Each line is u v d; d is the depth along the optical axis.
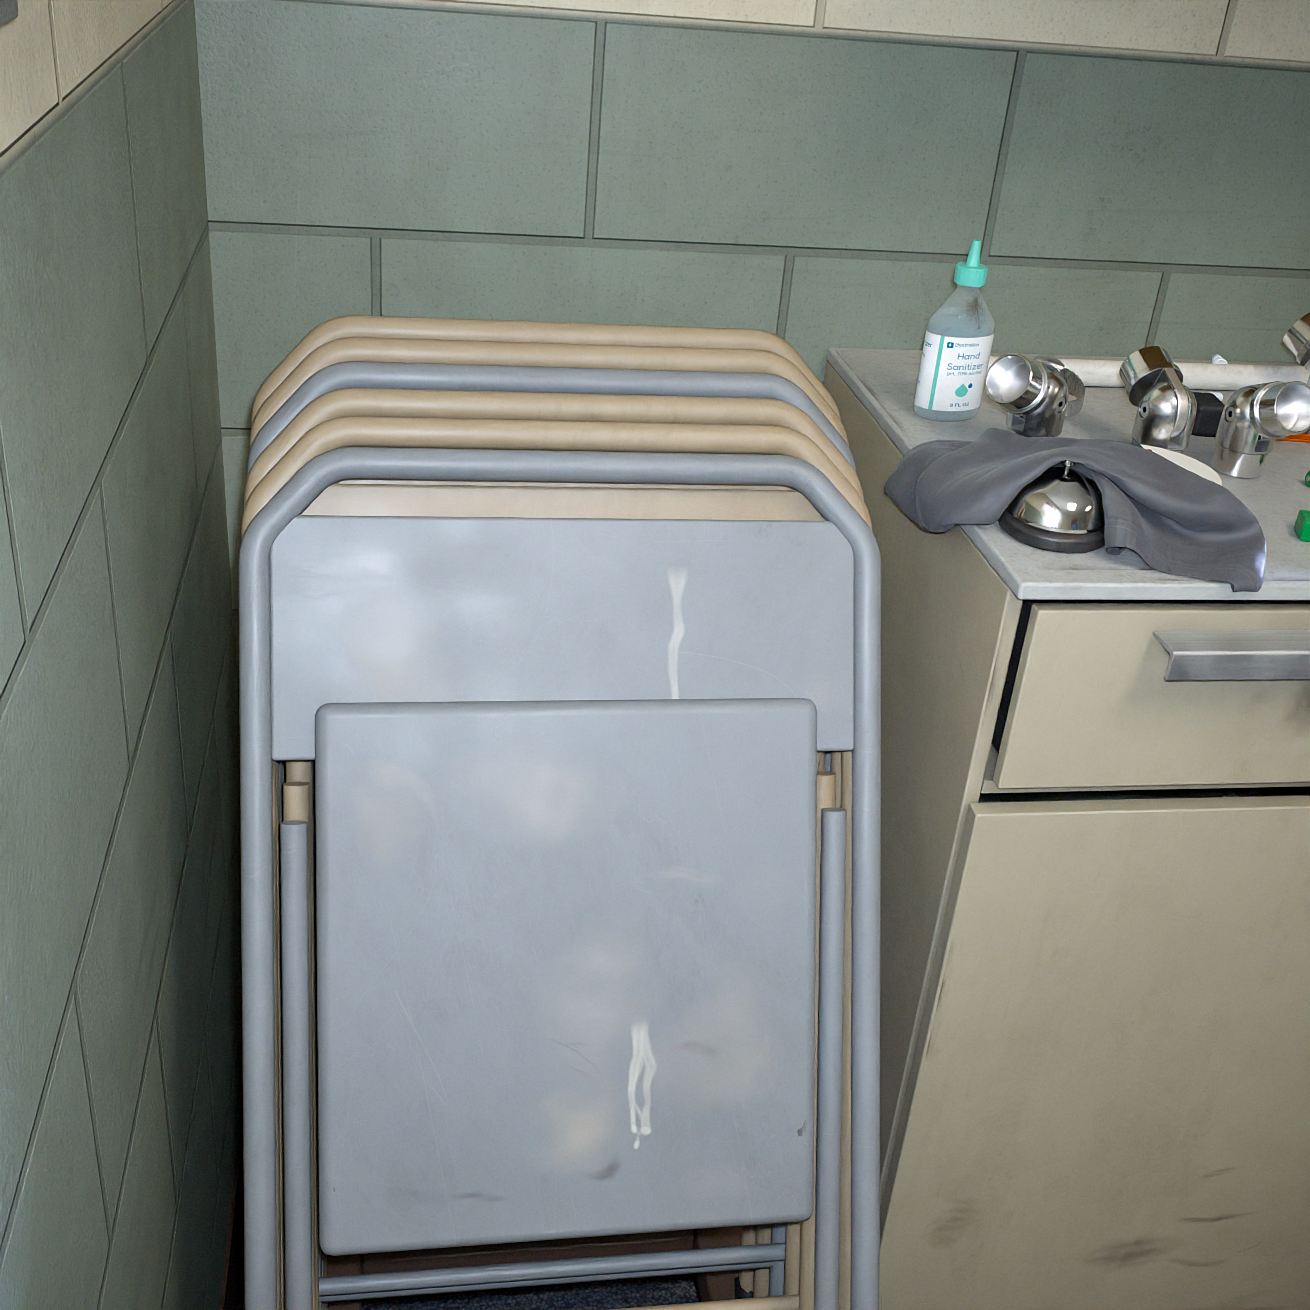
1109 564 1.115
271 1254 1.041
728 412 1.117
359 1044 1.043
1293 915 1.276
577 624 1.070
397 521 1.046
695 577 1.085
